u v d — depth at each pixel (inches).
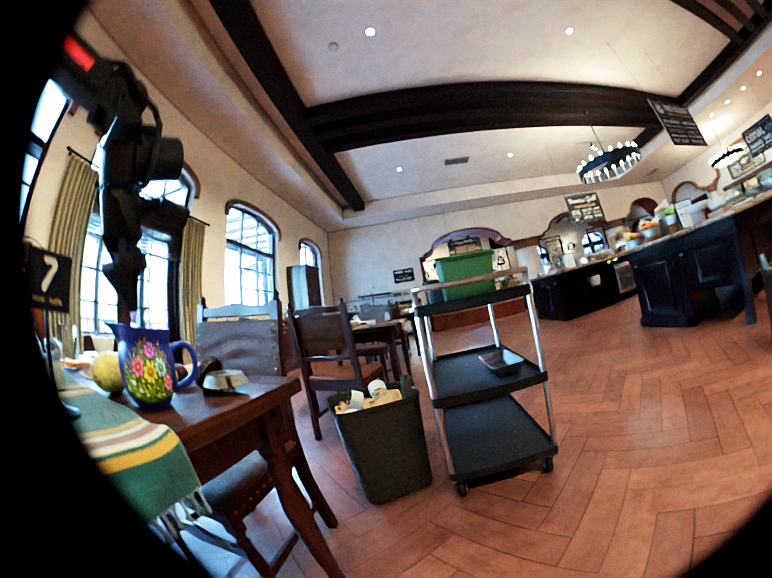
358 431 28.95
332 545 14.41
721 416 19.02
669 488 13.22
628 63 132.31
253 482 11.98
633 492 16.10
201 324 26.66
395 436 31.24
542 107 165.50
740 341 34.44
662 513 10.09
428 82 140.58
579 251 440.52
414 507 24.41
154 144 6.43
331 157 183.06
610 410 40.07
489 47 120.62
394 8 89.34
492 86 146.21
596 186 332.10
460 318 279.64
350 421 29.03
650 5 83.28
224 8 53.36
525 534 15.81
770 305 25.54
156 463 2.63
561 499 20.60
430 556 14.01
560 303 167.37
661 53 118.49
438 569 11.74
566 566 8.84
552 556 10.97
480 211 326.86
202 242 94.97
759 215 47.07
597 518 14.53
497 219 324.80
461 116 164.53
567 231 451.05
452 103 160.33
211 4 48.49
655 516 10.27
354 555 13.25
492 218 324.86
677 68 130.32
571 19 101.93
